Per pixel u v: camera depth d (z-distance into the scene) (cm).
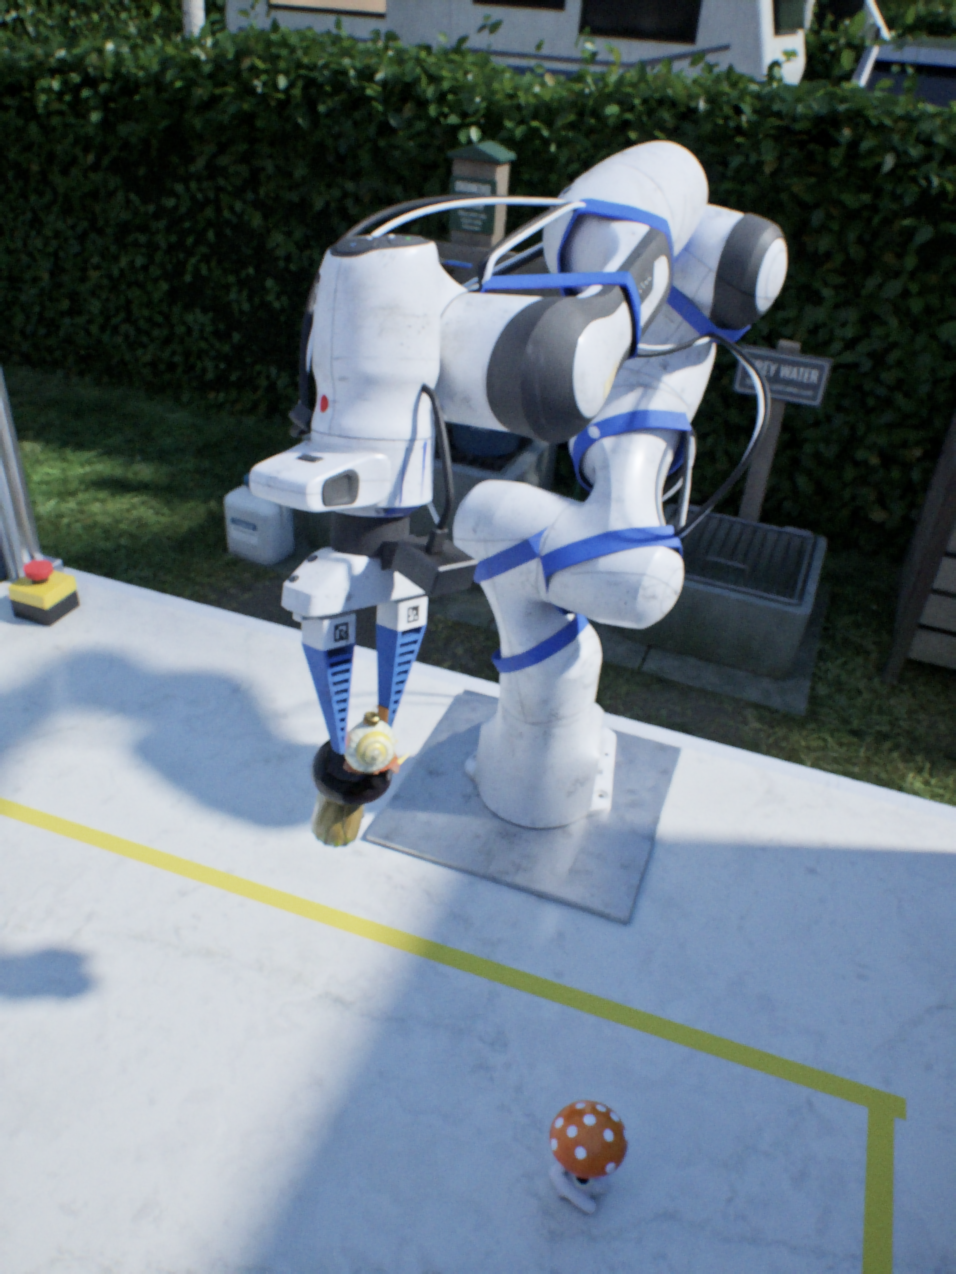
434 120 313.9
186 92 335.6
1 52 375.1
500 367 66.7
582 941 103.2
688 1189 82.3
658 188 84.8
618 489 97.4
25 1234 76.3
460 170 288.6
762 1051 93.6
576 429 69.8
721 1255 78.1
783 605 264.9
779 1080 91.2
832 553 336.7
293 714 131.8
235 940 100.6
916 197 265.2
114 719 128.7
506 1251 77.4
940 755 249.2
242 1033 91.8
